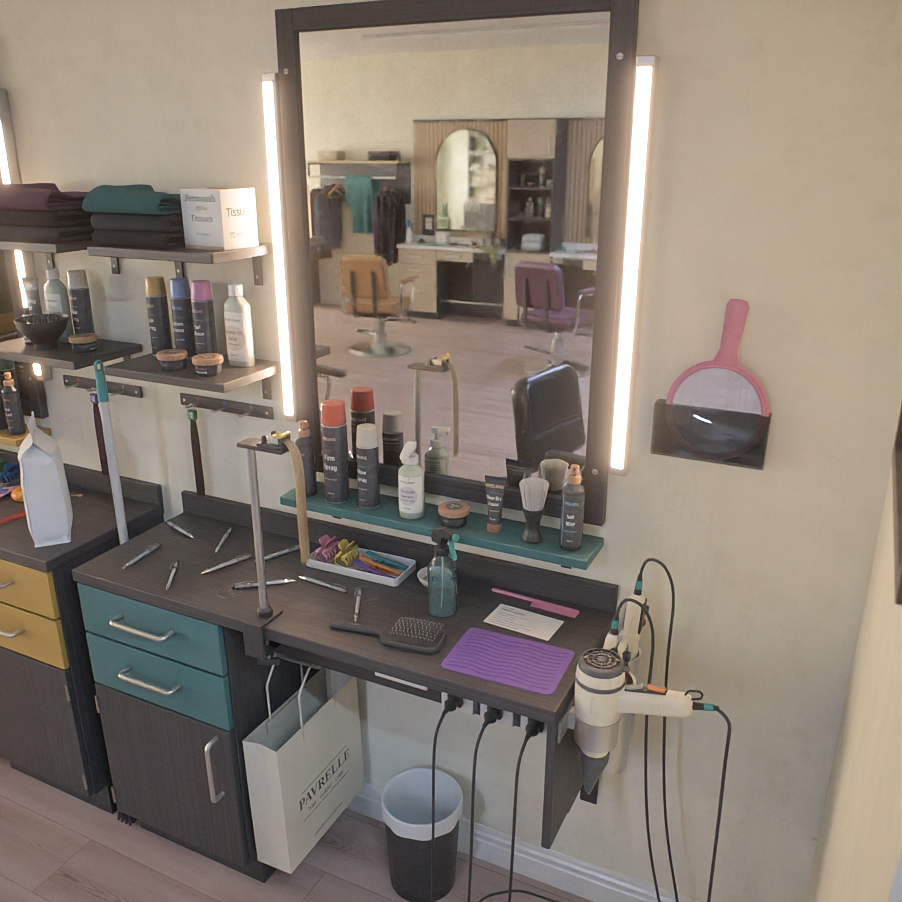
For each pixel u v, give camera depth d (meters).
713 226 1.505
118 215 1.839
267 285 1.979
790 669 1.699
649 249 1.567
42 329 2.096
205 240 1.797
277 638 1.752
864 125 1.354
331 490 1.946
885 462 1.499
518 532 1.813
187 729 1.991
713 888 1.949
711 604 1.732
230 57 1.834
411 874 2.063
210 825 2.072
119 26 1.938
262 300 1.999
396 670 1.632
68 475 2.490
